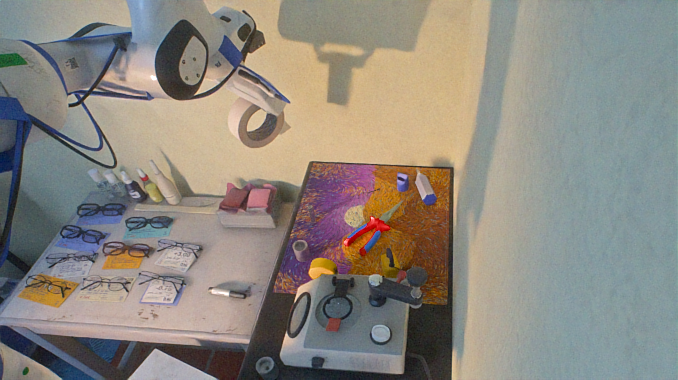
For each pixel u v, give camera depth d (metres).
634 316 0.133
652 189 0.127
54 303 1.099
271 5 0.871
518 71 0.344
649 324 0.124
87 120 1.155
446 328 0.870
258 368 0.779
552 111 0.238
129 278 1.145
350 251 0.997
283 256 0.991
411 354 0.783
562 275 0.204
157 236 1.237
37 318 1.074
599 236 0.163
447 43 0.903
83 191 1.397
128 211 1.303
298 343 0.745
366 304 0.769
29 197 1.447
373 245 0.995
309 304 0.786
